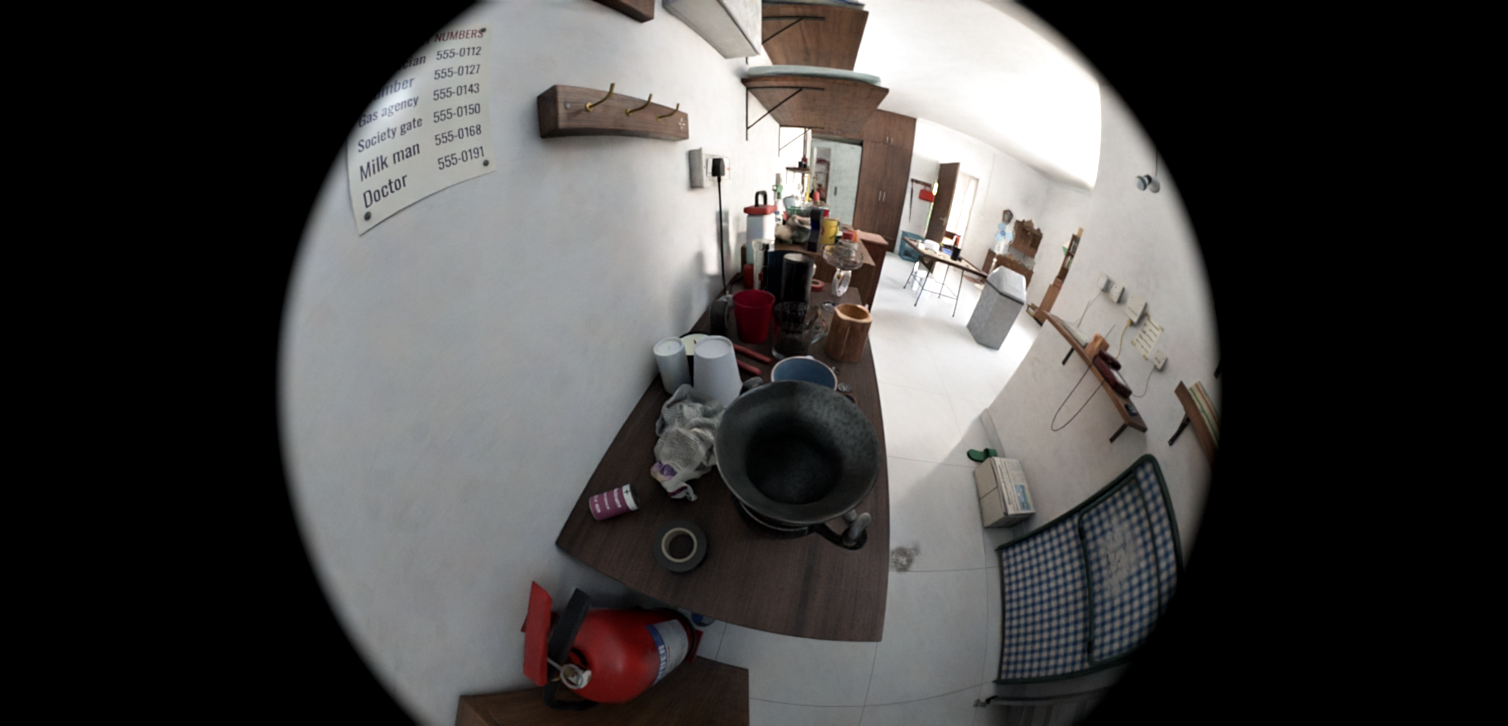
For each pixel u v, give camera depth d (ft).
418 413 0.312
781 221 3.550
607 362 1.110
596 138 0.610
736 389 1.388
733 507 1.009
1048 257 8.142
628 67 0.499
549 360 0.775
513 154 0.361
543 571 0.736
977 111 4.038
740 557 0.861
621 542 0.873
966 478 3.634
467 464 0.468
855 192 12.297
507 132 0.297
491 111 0.205
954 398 5.068
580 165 0.614
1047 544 1.667
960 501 3.347
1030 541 1.991
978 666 1.343
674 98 0.867
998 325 6.067
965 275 13.099
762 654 2.112
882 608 0.678
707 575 0.808
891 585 2.612
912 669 1.671
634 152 0.832
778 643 2.213
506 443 0.620
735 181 2.114
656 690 0.949
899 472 3.873
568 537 0.852
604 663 0.530
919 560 2.795
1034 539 1.935
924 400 5.038
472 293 0.429
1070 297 2.035
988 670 1.215
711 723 0.698
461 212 0.305
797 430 0.843
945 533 3.011
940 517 3.214
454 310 0.386
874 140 9.607
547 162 0.486
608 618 0.730
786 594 0.757
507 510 0.607
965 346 6.687
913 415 4.747
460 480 0.437
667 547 0.863
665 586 0.766
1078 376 1.957
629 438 1.241
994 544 2.669
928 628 2.049
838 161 11.227
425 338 0.315
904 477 3.798
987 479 3.213
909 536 3.083
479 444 0.515
